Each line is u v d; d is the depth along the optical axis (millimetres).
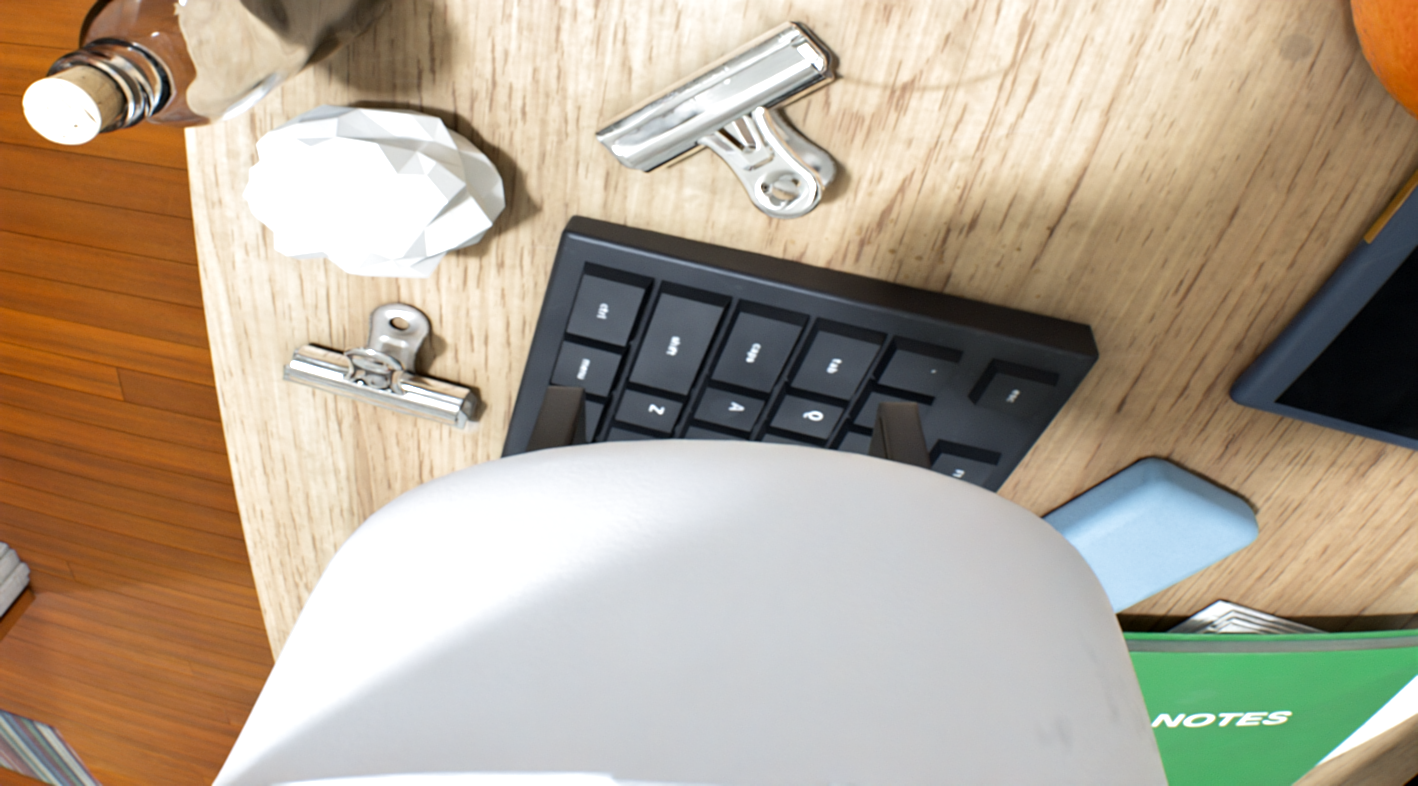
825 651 72
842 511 88
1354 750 413
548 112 271
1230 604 346
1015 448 291
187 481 1582
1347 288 256
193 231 1270
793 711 66
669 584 78
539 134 276
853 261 285
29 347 1457
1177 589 348
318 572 413
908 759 62
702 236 287
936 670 72
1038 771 63
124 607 1882
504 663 72
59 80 169
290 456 369
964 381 281
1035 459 318
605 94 266
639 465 95
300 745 69
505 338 319
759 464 94
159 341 1398
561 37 258
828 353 278
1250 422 298
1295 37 228
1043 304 284
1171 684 345
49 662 2140
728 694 67
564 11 254
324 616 87
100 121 173
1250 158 249
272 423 360
